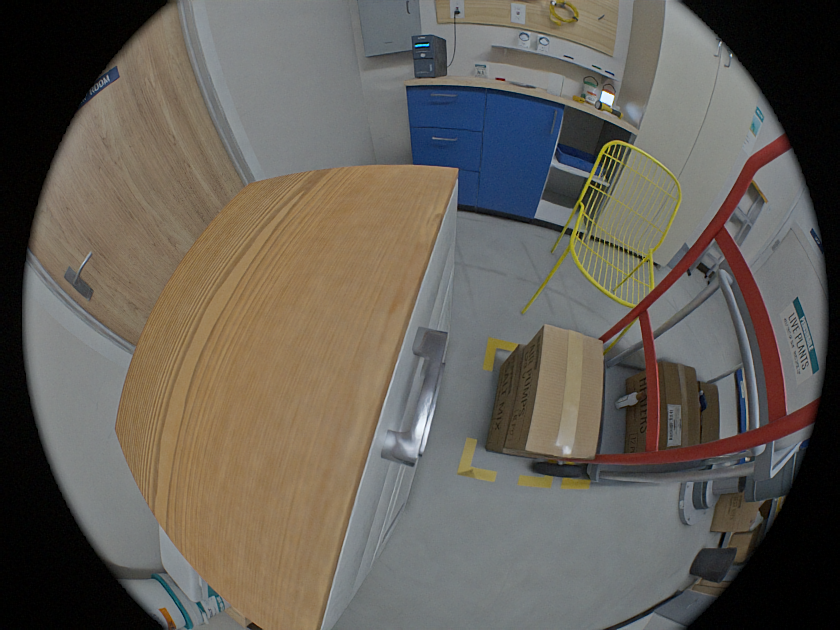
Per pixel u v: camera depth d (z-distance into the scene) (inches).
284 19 11.58
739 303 6.47
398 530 25.92
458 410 35.47
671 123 15.93
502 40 25.44
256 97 20.41
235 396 7.40
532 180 43.56
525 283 46.93
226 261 11.82
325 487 5.86
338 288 9.74
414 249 10.59
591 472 23.63
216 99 13.96
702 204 23.60
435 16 22.59
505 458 30.97
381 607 17.13
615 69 19.16
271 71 19.19
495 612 15.38
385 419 8.46
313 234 11.86
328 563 4.34
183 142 14.25
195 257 12.96
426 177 14.12
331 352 8.28
